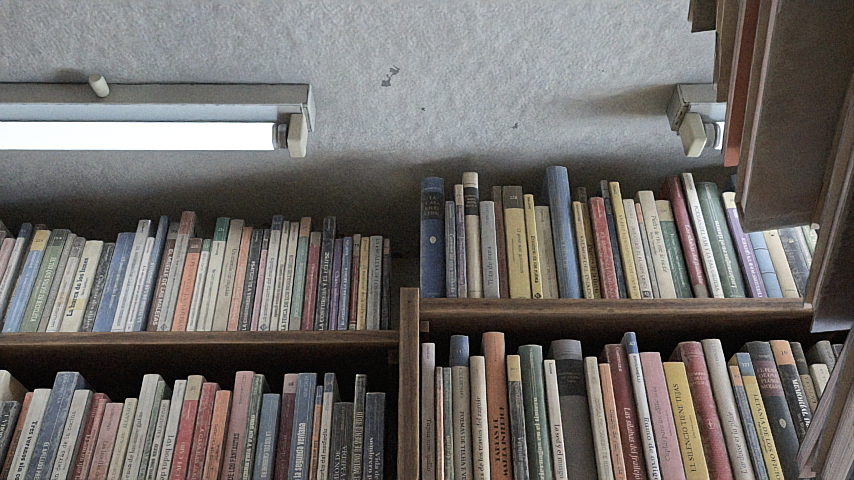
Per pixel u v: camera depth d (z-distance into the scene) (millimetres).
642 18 1070
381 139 1274
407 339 1045
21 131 1122
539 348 1060
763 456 977
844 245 300
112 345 1158
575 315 1088
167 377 1257
